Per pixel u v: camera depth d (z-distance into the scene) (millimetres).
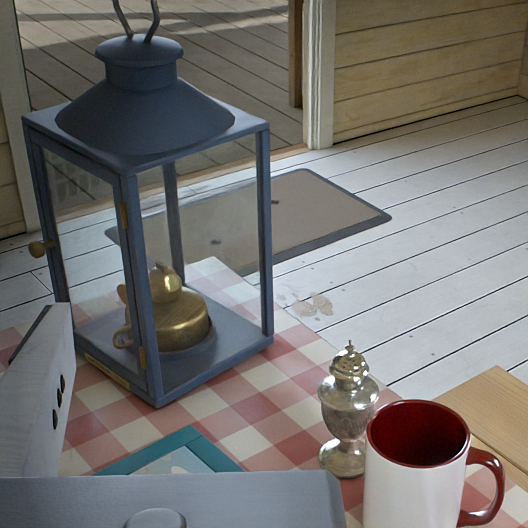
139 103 701
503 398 1375
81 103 717
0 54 2153
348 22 2908
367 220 2703
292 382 872
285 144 3096
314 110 3006
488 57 3484
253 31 4050
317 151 3077
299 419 831
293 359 901
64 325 177
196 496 93
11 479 93
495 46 3480
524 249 2682
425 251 2610
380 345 2219
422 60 3238
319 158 3036
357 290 2405
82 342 846
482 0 3299
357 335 2241
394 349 2211
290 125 3233
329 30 2854
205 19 4126
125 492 93
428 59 3257
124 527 84
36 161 745
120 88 706
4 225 2410
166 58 697
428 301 2399
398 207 2810
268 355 902
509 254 2648
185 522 86
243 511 92
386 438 729
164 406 824
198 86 3449
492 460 691
